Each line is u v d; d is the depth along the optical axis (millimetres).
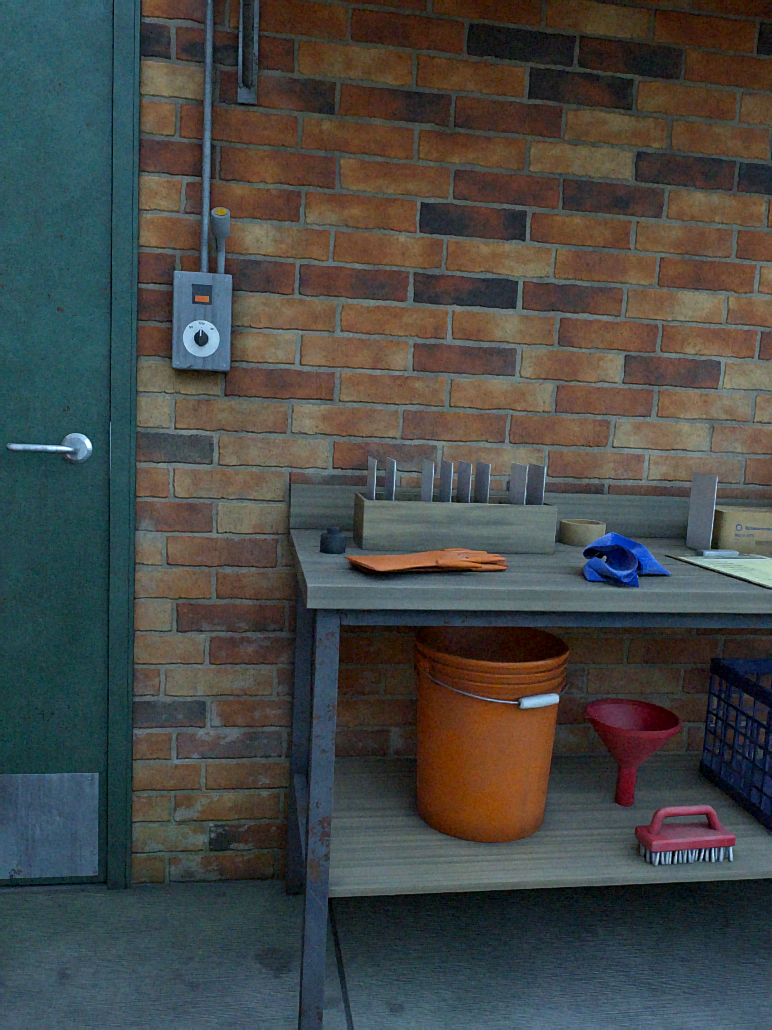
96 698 1935
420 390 1951
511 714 1611
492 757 1624
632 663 2129
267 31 1796
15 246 1780
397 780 1911
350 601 1374
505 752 1624
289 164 1840
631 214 1971
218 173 1820
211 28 1754
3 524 1852
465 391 1968
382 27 1830
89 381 1839
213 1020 1591
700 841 1612
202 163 1791
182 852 2015
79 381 1836
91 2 1739
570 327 1986
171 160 1802
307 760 1965
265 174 1835
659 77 1938
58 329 1815
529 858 1608
